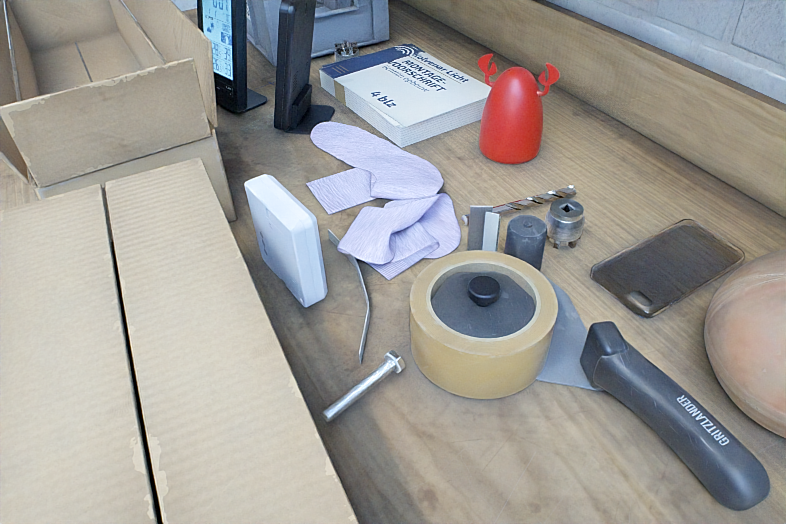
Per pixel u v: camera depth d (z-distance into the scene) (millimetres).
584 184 622
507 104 613
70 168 471
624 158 658
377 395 427
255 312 343
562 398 419
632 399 384
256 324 336
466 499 365
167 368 313
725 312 387
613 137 694
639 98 678
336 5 953
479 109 725
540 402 418
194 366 314
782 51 568
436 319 410
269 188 473
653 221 570
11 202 633
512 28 839
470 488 370
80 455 274
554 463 381
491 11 868
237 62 718
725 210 580
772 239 544
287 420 287
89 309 349
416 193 596
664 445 388
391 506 363
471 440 397
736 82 577
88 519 250
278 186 475
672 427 361
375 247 521
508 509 359
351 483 376
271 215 460
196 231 403
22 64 745
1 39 686
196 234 401
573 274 517
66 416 291
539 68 817
